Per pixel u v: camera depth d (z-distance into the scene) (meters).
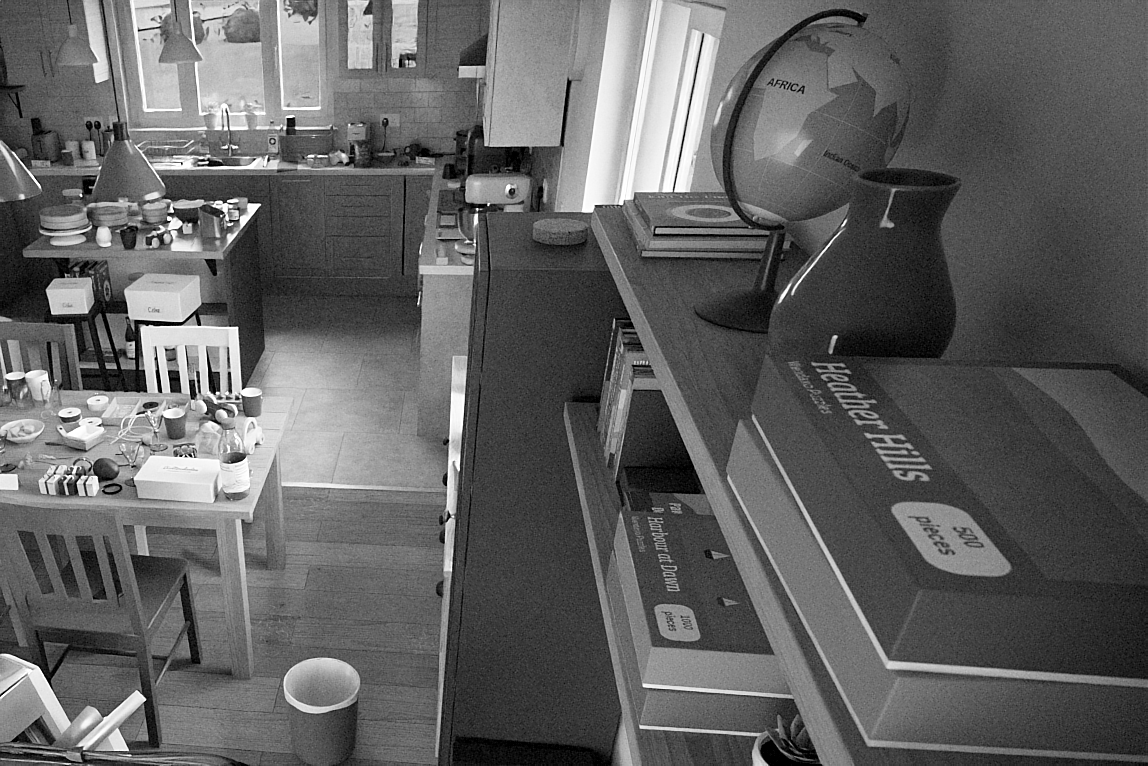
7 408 3.528
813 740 0.509
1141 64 0.628
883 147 0.845
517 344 1.616
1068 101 0.701
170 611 3.678
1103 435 0.532
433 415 4.842
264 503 3.712
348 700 2.800
